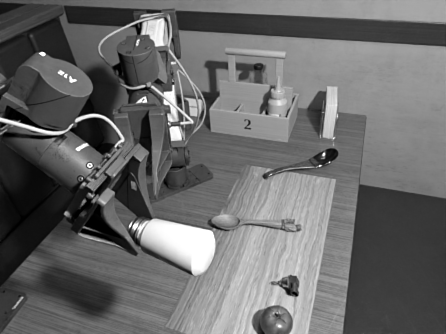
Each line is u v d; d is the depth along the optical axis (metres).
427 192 1.430
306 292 0.789
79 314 0.779
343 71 1.278
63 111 0.412
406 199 1.391
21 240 1.333
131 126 0.565
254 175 1.100
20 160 1.365
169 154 0.603
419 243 1.229
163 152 0.595
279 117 1.185
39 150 0.437
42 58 0.411
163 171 0.597
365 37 1.189
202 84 1.486
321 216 0.958
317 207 0.984
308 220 0.949
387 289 1.103
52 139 0.440
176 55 0.915
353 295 1.094
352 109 1.343
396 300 1.074
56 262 0.889
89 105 1.675
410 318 1.030
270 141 1.237
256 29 1.287
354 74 1.272
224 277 0.829
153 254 0.483
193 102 1.380
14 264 1.250
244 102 1.289
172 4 1.342
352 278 1.139
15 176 1.350
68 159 0.441
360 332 1.006
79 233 0.481
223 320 0.750
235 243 0.903
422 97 1.242
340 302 0.769
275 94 1.170
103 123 1.781
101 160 0.459
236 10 1.281
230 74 1.246
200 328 0.739
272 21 1.255
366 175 1.475
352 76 1.278
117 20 1.441
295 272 0.830
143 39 0.599
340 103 1.345
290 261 0.853
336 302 0.770
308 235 0.911
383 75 1.243
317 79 1.323
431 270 1.146
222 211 0.991
